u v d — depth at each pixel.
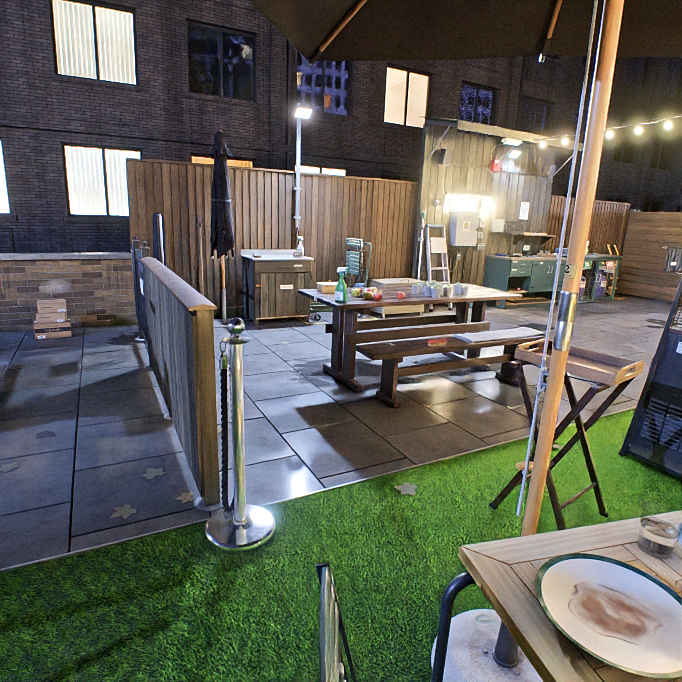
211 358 2.073
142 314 4.841
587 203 1.042
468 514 2.279
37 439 2.819
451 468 2.716
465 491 2.486
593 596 0.821
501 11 1.649
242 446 1.973
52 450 2.699
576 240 1.068
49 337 5.012
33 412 3.189
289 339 5.388
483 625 1.518
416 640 1.576
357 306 3.547
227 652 1.502
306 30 1.770
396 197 7.125
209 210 5.893
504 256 7.891
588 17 1.625
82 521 2.094
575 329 6.548
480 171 7.592
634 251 9.911
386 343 3.635
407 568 1.904
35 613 1.605
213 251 5.749
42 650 1.467
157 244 5.170
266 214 6.248
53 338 5.032
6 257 4.982
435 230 7.463
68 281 5.346
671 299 9.331
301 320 6.394
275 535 2.081
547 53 1.832
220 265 6.136
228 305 6.321
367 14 1.749
